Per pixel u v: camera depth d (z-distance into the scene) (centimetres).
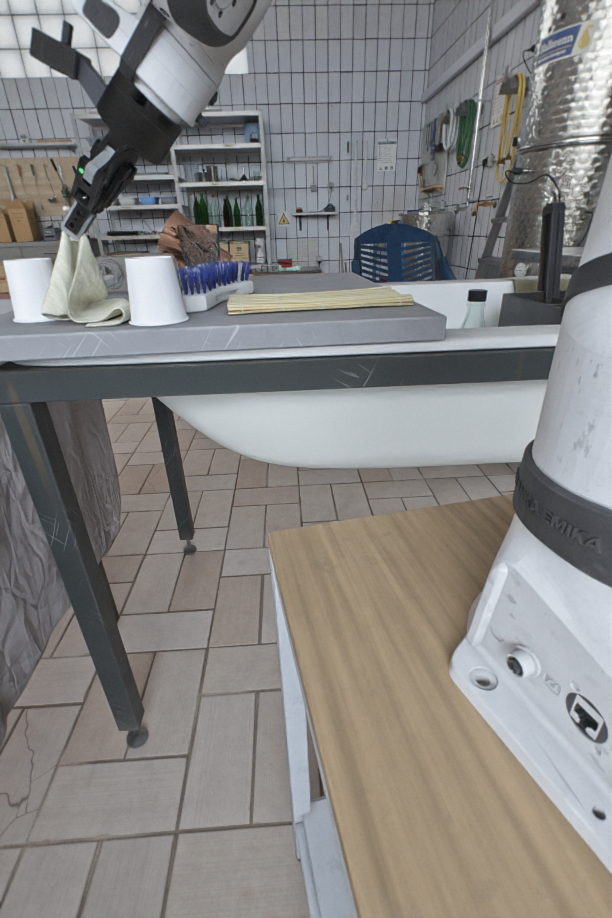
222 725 91.0
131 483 180.3
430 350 54.1
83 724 92.0
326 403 63.6
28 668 70.1
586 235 185.6
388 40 444.6
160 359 52.8
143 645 109.2
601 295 20.0
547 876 19.9
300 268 337.5
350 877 20.4
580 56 163.2
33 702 96.6
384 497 165.9
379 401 63.7
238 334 50.3
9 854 72.9
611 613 21.0
